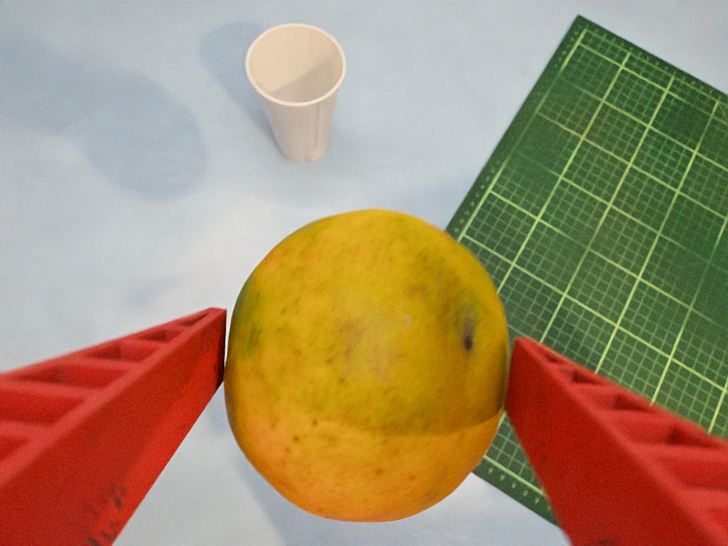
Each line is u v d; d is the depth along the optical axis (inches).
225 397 4.55
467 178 17.78
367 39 19.26
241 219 16.66
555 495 3.55
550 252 17.06
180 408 3.80
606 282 16.89
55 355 14.92
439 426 4.09
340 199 17.16
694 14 20.99
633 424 3.17
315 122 14.88
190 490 14.11
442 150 18.04
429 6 19.99
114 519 2.87
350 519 4.38
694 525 2.11
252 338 4.15
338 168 17.51
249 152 17.43
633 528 2.55
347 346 3.82
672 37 20.50
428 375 4.00
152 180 16.84
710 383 16.11
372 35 19.34
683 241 17.58
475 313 4.70
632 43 20.10
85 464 2.49
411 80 18.85
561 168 18.09
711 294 17.06
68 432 2.32
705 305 16.92
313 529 14.06
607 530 2.80
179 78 18.11
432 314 4.14
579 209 17.64
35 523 2.12
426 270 4.30
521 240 17.11
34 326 15.12
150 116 17.55
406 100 18.57
